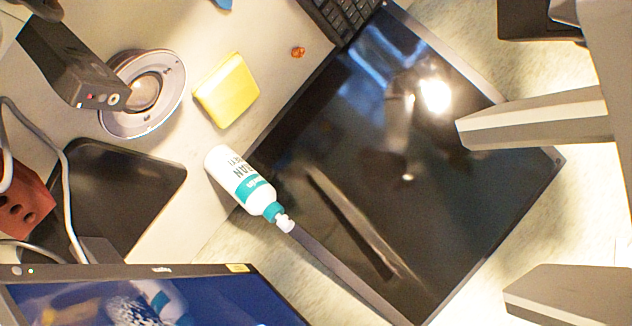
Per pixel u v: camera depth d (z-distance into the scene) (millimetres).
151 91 446
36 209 435
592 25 67
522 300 134
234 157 670
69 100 298
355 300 790
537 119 103
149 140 572
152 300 488
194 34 502
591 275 127
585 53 693
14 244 465
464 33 768
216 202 789
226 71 552
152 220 669
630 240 648
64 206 504
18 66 372
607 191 668
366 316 782
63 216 531
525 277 145
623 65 64
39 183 449
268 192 648
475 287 729
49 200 440
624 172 73
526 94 726
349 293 795
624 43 62
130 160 553
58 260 467
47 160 474
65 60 305
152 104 475
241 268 709
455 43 773
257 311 634
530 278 143
